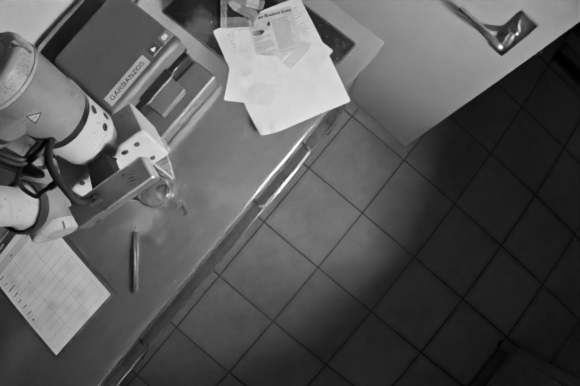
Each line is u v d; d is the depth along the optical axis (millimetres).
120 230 834
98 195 350
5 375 802
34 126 298
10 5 657
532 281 1670
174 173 845
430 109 1265
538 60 1765
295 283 1671
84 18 839
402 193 1705
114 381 1319
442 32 897
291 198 1703
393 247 1685
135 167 358
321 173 1712
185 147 850
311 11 877
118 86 708
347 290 1669
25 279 818
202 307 1661
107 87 709
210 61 868
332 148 1722
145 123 424
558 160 1720
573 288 1666
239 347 1646
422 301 1664
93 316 813
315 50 867
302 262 1679
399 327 1654
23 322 814
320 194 1704
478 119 1736
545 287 1667
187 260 829
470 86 990
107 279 825
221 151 850
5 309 817
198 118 856
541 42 678
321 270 1676
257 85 859
